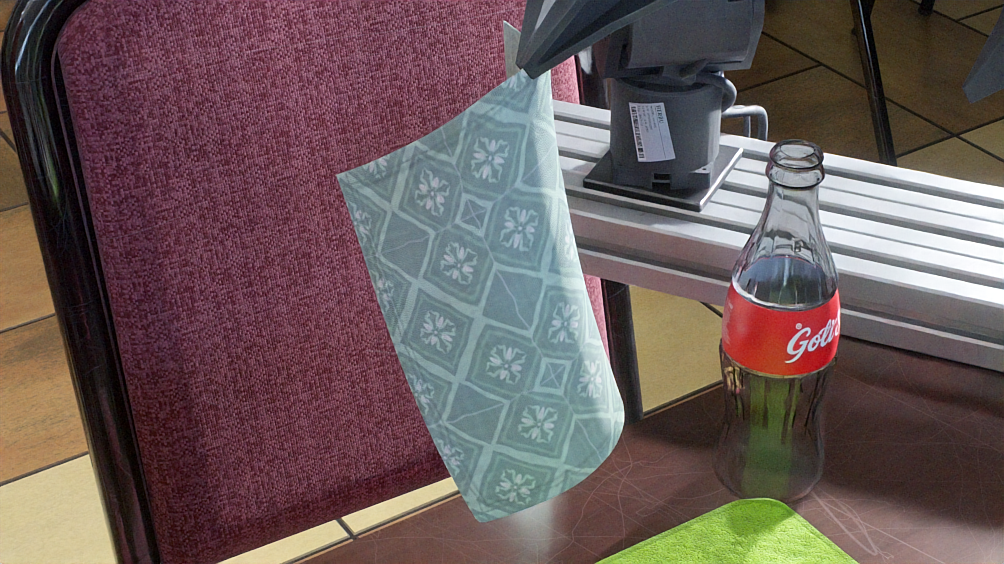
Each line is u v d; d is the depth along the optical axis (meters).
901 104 2.782
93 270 1.060
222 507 1.113
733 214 0.949
